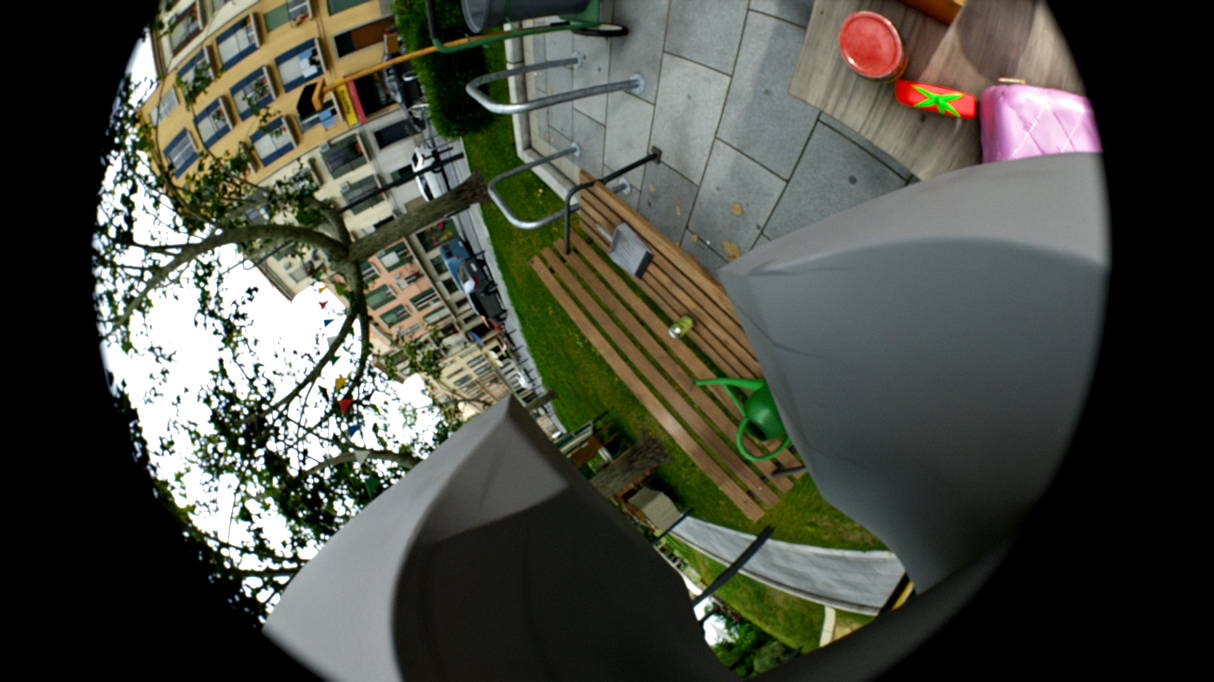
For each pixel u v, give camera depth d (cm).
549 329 637.4
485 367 3705.9
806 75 29.8
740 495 95.2
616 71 157.0
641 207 200.8
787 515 181.3
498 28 214.4
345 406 268.1
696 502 390.0
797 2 67.4
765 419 88.5
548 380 1339.8
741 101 108.6
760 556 315.3
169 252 103.3
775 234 125.2
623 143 184.5
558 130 242.9
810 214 106.2
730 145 124.3
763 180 118.5
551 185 276.7
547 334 674.1
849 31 16.5
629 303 150.8
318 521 137.2
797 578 236.7
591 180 148.7
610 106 176.8
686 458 326.2
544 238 358.9
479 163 483.5
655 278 142.7
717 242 158.5
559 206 285.3
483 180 512.5
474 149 478.2
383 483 449.5
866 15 14.2
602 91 137.2
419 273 2086.7
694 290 120.8
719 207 146.5
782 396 5.6
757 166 117.8
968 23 8.3
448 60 251.0
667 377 261.4
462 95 283.2
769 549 273.8
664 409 122.0
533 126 277.7
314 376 314.3
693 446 111.1
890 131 24.0
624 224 140.2
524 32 99.2
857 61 17.5
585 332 147.0
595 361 433.2
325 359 330.3
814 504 144.8
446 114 291.4
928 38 14.1
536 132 278.3
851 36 16.6
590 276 162.4
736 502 93.9
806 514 158.9
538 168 284.1
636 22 127.0
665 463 407.7
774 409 89.5
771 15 78.0
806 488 148.9
